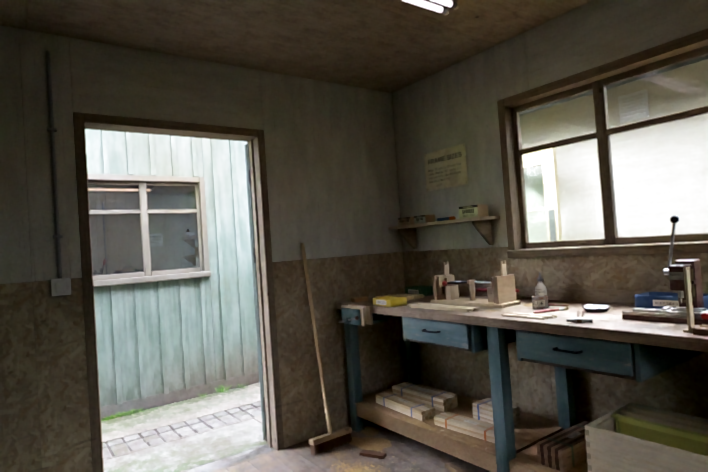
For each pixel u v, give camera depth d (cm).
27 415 237.1
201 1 230.0
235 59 301.0
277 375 316.1
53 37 252.9
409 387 339.0
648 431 210.0
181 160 452.9
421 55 314.9
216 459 306.5
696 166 364.1
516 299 288.6
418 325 276.2
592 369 194.7
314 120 344.7
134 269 752.4
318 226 341.6
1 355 232.5
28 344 239.0
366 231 366.3
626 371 184.0
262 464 294.8
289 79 334.7
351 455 298.9
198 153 462.7
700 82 359.8
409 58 318.7
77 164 255.7
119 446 340.4
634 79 366.7
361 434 331.1
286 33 269.9
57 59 253.4
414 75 351.7
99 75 264.7
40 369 241.2
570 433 238.4
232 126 308.2
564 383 267.9
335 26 265.4
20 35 244.5
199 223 461.4
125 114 271.3
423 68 338.8
